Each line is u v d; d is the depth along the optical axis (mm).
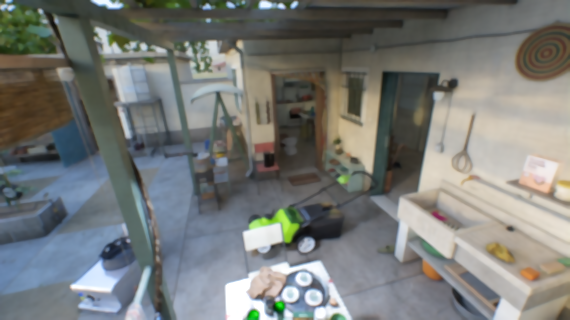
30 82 929
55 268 2928
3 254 3195
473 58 2199
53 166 6124
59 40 1161
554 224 1794
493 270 1774
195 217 3802
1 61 790
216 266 2856
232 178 5054
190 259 2977
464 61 2282
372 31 3515
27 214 3495
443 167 2656
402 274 2643
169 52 3599
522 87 1874
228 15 1904
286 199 4191
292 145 6058
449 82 2389
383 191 4169
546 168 1692
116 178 1397
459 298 2350
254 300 1622
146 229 1583
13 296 2585
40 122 955
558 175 1677
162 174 5386
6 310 2434
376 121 3703
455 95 2413
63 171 5787
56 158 6686
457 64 2351
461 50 2296
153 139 7238
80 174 5577
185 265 2890
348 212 3758
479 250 1830
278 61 4216
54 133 5680
